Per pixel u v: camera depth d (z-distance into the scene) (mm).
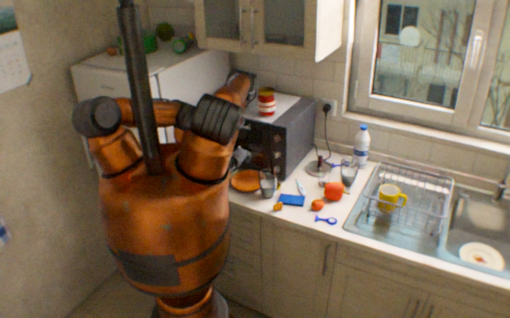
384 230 1456
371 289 1542
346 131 1900
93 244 2240
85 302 2258
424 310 1446
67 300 2138
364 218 1523
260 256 1798
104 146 1013
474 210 1578
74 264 2135
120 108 1039
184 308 1251
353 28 1698
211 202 1010
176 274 1018
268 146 1697
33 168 1761
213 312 1363
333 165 1848
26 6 1509
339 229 1470
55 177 1891
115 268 2464
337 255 1542
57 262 2018
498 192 1513
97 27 1883
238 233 1806
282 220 1547
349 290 1614
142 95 902
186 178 1015
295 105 1794
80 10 1762
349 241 1420
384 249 1364
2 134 1573
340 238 1436
